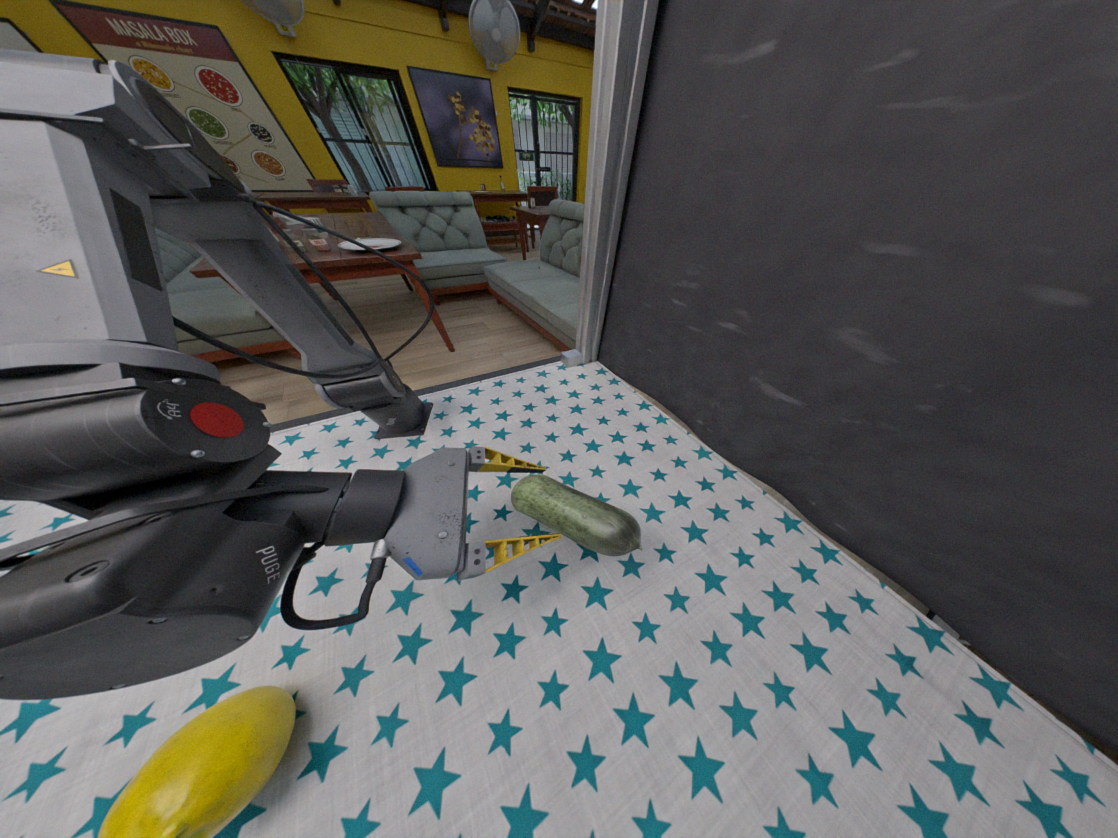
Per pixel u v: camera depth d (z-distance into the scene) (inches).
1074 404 6.36
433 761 7.97
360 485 6.59
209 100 101.11
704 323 13.68
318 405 54.34
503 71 128.50
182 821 5.63
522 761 8.01
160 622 3.49
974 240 6.31
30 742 8.01
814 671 9.65
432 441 17.05
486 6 104.58
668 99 10.32
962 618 10.30
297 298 10.44
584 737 8.38
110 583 3.22
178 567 3.83
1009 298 6.24
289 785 7.59
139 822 5.55
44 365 3.76
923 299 7.33
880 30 6.07
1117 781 8.05
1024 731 8.74
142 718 8.41
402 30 107.91
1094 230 5.19
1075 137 4.99
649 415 19.43
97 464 3.79
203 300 56.01
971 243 6.36
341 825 7.16
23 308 4.17
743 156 9.15
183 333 51.49
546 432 17.90
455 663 9.54
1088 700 8.25
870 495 10.96
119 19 84.29
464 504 8.00
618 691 9.14
